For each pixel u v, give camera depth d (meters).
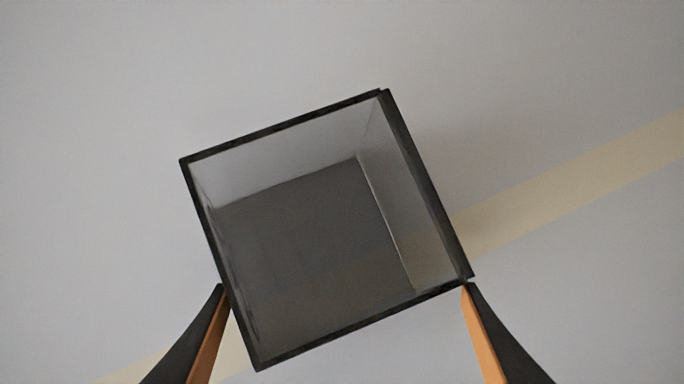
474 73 0.300
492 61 0.302
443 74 0.298
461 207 0.281
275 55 0.294
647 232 0.285
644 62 0.309
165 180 0.274
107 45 0.289
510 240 0.279
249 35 0.296
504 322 0.269
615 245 0.282
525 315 0.270
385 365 0.260
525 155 0.290
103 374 0.250
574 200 0.286
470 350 0.264
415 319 0.266
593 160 0.292
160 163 0.276
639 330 0.272
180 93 0.285
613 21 0.314
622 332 0.272
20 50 0.285
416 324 0.265
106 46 0.289
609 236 0.283
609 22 0.314
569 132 0.296
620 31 0.313
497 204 0.283
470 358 0.263
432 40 0.303
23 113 0.277
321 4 0.303
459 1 0.310
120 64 0.287
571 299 0.274
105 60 0.287
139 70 0.287
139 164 0.275
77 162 0.273
